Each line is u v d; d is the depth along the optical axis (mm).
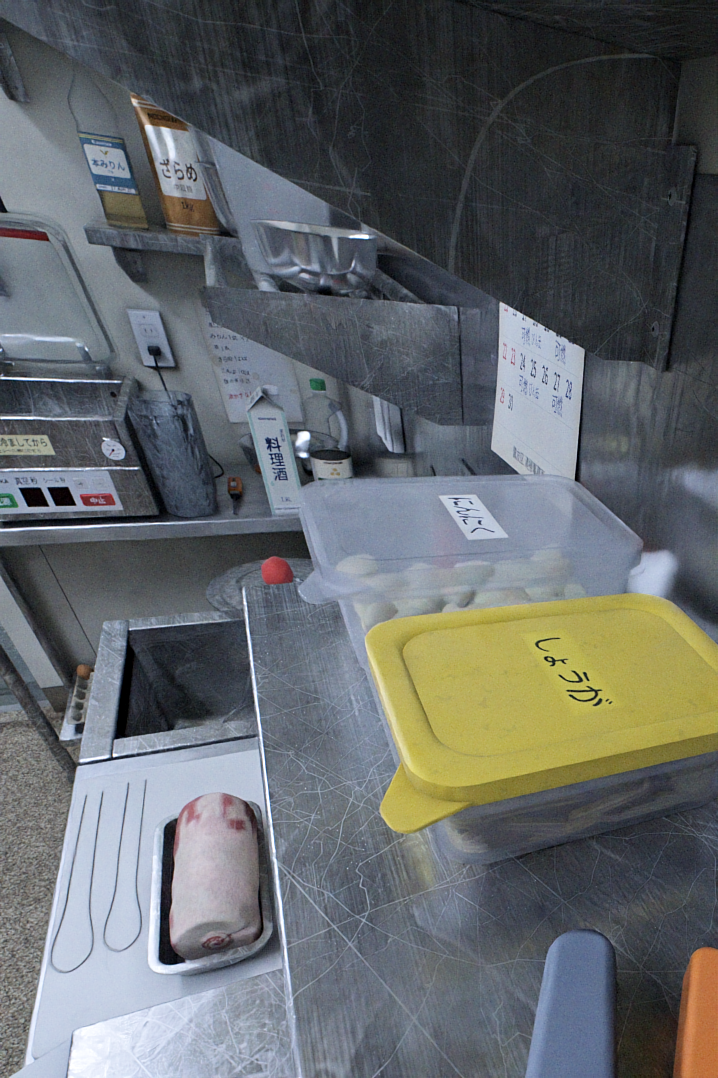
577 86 310
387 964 240
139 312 1625
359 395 1565
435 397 776
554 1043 187
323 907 255
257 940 725
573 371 503
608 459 483
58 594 1970
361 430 1668
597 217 348
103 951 734
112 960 727
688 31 265
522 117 309
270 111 274
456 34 282
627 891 279
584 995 199
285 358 1832
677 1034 215
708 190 325
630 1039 230
